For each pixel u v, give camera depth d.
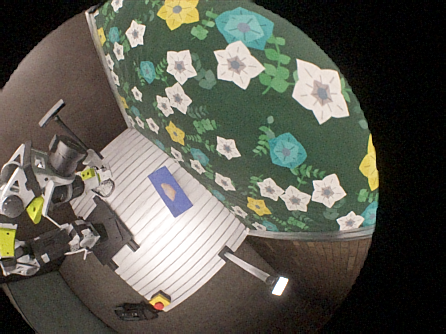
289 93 0.060
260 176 0.216
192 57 0.105
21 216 0.260
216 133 0.229
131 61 0.166
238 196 0.351
